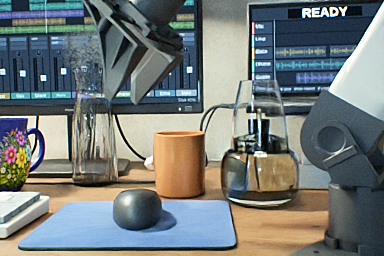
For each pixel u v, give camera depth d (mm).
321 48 924
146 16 499
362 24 918
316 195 678
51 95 918
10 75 921
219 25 1037
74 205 627
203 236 484
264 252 444
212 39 1041
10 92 924
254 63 941
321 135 406
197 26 885
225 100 1049
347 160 394
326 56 919
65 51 909
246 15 1031
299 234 497
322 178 775
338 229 417
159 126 1066
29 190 748
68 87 914
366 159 387
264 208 609
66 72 912
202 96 897
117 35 508
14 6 910
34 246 462
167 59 549
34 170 872
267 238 486
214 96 1050
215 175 851
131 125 1071
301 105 704
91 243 468
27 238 488
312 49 926
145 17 490
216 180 804
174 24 888
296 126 1041
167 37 514
